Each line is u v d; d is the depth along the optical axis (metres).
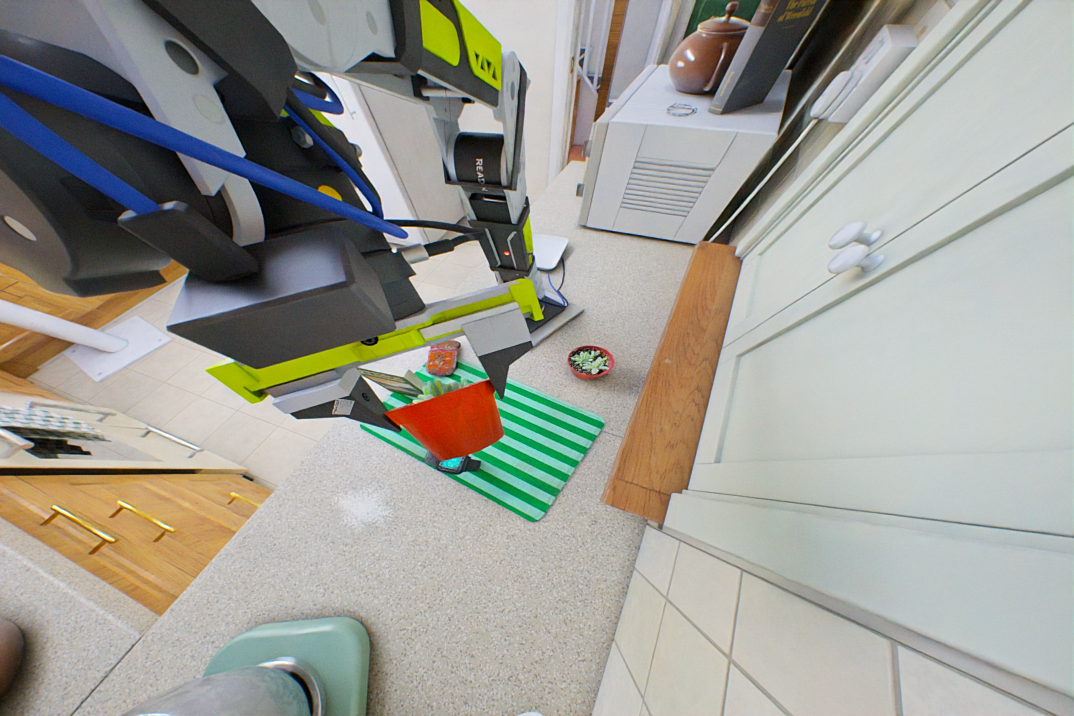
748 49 0.483
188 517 0.794
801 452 0.266
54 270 0.073
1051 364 0.148
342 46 0.096
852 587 0.161
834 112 0.441
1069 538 0.114
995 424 0.157
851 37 0.655
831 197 0.429
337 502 0.484
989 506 0.140
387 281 0.132
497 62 0.183
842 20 0.794
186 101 0.068
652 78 0.688
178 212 0.055
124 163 0.065
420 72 0.138
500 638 0.387
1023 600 0.109
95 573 0.525
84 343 1.667
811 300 0.345
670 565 0.340
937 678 0.124
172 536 0.699
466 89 0.166
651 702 0.268
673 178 0.640
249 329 0.066
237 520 0.866
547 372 0.597
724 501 0.294
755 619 0.212
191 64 0.067
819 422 0.263
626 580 0.414
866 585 0.155
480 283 0.741
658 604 0.327
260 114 0.081
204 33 0.062
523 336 0.176
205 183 0.076
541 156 1.762
